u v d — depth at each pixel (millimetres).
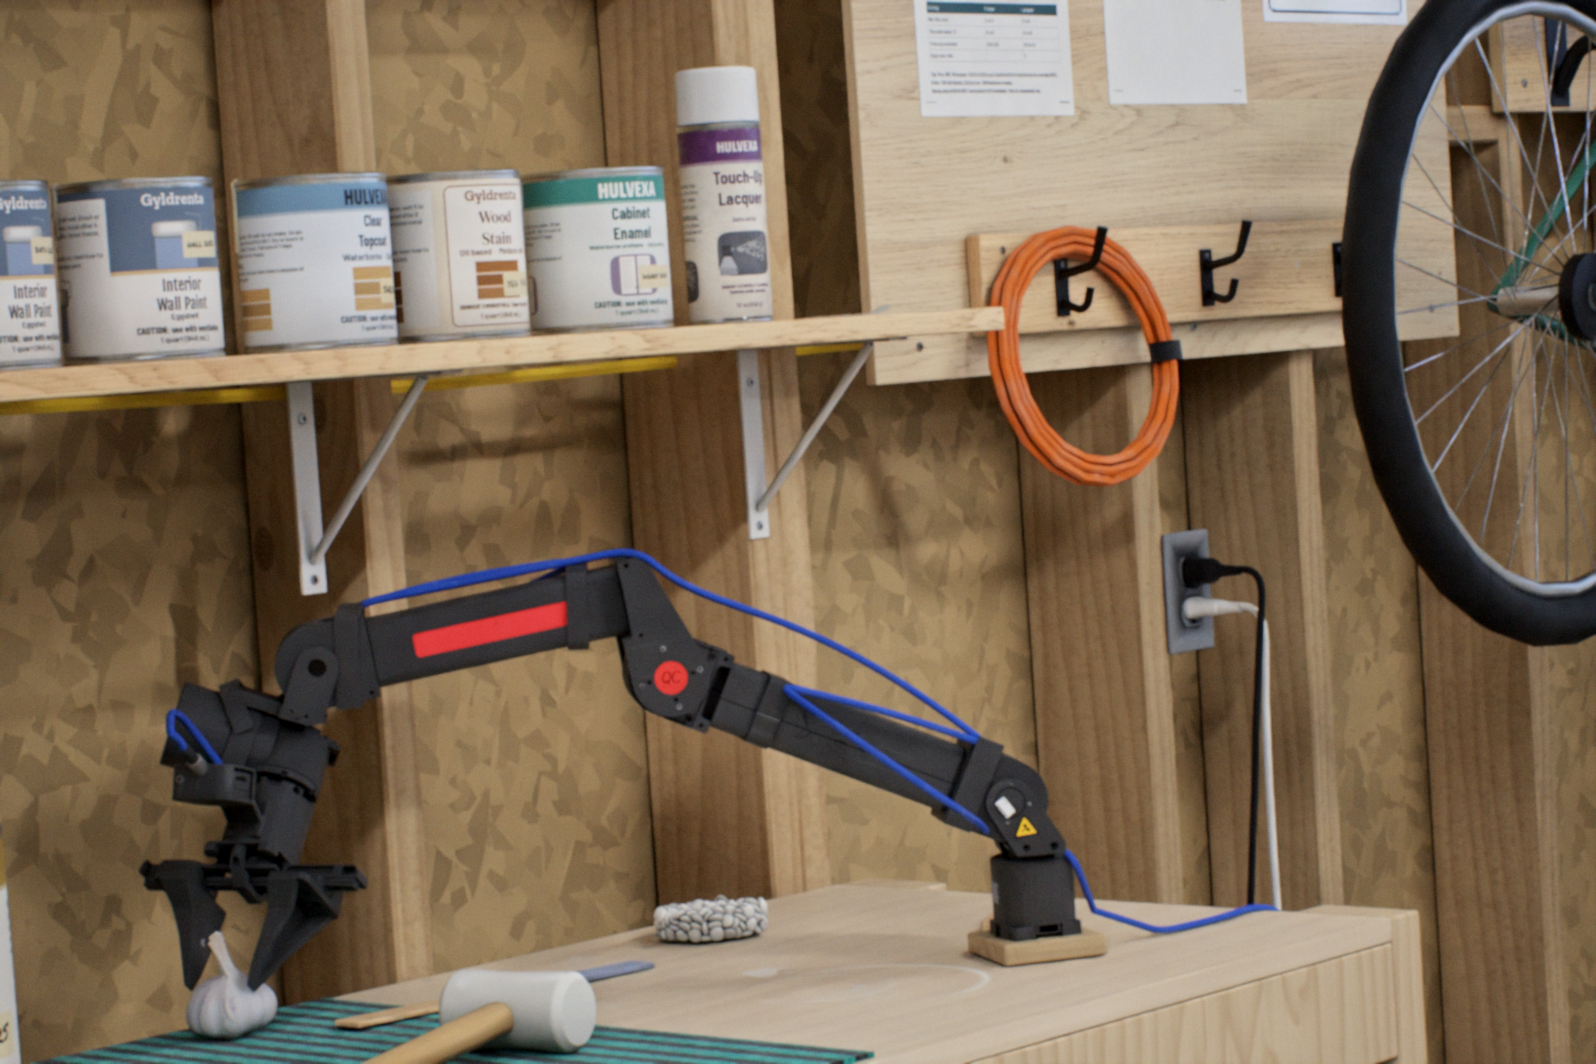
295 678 2809
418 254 2875
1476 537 4236
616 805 3380
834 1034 2653
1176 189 3726
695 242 3116
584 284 2987
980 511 3746
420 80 3224
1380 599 4242
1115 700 3731
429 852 3220
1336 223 3889
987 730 3749
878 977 2871
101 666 2976
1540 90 4195
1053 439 3491
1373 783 4227
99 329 2662
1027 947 2877
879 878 3631
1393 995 2987
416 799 3023
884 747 2874
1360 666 4212
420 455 3218
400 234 2882
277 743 2824
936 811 2912
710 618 3341
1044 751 3794
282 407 3043
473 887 3255
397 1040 2717
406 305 2884
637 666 2833
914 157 3445
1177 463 3976
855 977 2878
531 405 3312
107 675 2980
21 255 2571
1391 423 3510
